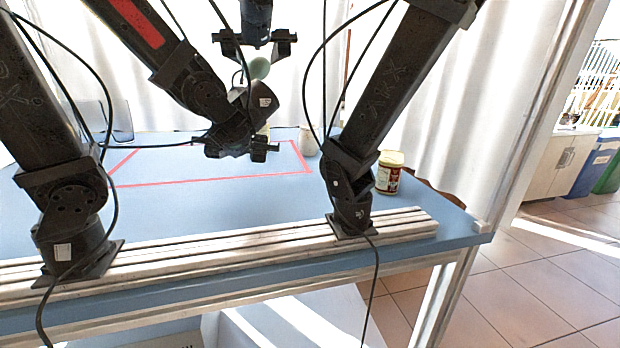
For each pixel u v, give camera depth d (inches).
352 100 41.46
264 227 15.69
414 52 9.87
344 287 42.82
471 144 20.70
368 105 11.69
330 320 37.23
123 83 36.04
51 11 31.13
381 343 34.38
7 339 12.17
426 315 23.19
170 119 39.92
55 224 10.12
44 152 9.58
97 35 33.11
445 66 21.95
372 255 15.52
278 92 42.83
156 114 38.59
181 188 22.48
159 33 10.70
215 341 31.96
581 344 43.93
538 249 66.98
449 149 22.02
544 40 14.65
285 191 22.57
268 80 41.04
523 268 60.37
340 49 42.56
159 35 10.74
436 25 9.15
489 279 56.88
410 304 50.26
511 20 16.81
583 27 12.61
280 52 19.85
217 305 14.38
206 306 14.20
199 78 12.17
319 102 44.23
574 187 91.00
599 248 68.15
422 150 25.30
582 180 90.23
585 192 94.44
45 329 12.10
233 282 13.48
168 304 13.43
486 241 18.15
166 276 12.80
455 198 70.43
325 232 15.42
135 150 31.24
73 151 10.14
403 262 17.79
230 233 15.04
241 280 13.57
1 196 20.27
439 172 23.24
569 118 81.50
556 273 59.21
